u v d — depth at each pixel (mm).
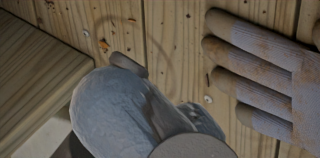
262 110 532
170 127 123
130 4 564
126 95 123
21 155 963
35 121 610
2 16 683
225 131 591
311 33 463
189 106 174
